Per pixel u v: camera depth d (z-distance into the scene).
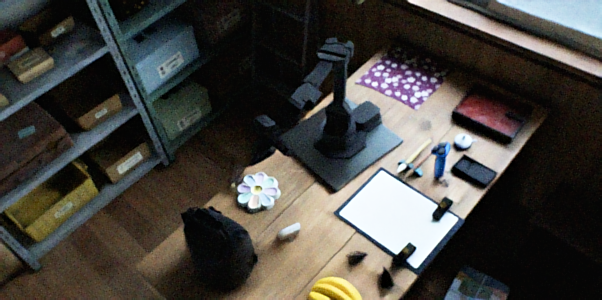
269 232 1.800
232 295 1.665
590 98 1.891
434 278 2.386
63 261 2.656
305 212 1.837
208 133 3.121
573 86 1.909
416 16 2.226
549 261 2.161
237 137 3.075
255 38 2.859
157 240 2.676
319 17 2.692
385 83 2.207
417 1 2.170
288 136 2.054
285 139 2.046
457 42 2.159
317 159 1.964
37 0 2.385
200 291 1.686
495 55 2.066
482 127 1.971
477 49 2.110
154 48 2.560
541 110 2.021
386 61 2.295
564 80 1.920
